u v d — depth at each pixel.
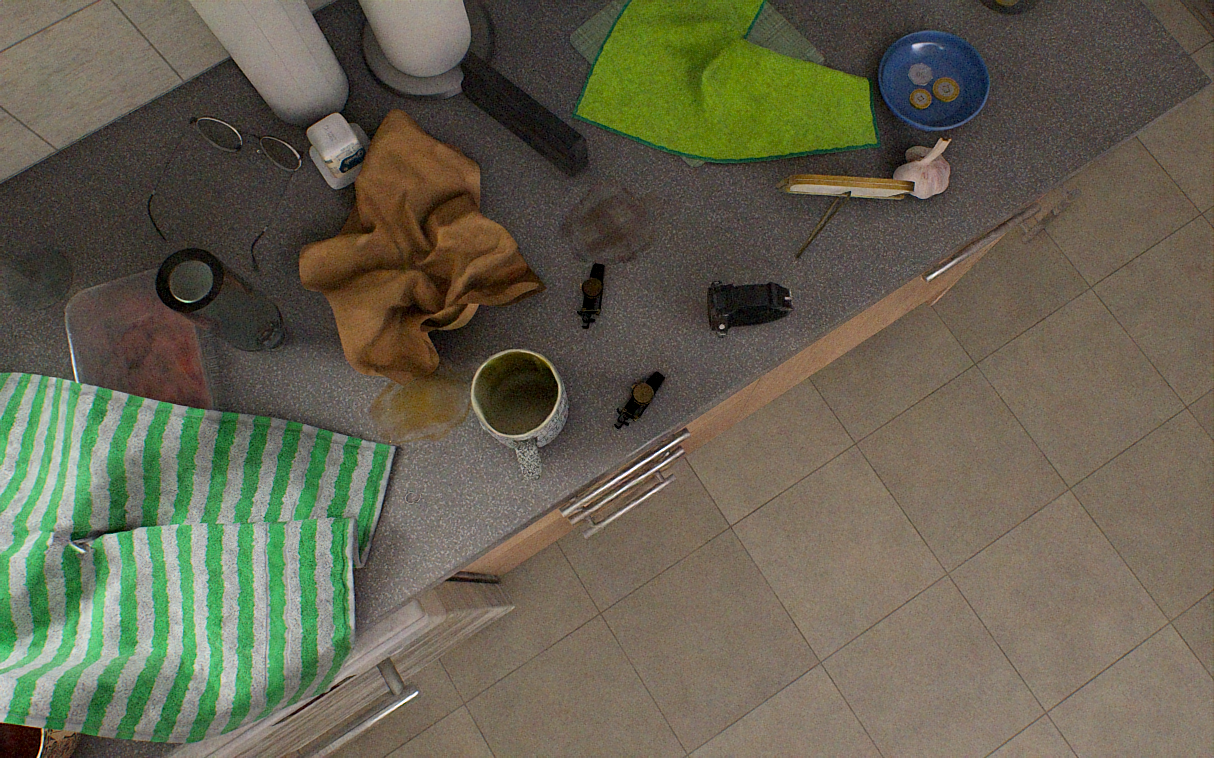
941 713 1.724
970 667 1.743
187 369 0.947
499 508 0.914
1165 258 1.934
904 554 1.793
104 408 0.864
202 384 0.945
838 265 0.972
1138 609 1.767
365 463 0.921
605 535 1.804
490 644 1.757
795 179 0.868
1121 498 1.817
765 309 0.953
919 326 1.901
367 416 0.936
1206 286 1.919
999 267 1.931
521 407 0.931
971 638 1.756
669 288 0.967
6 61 0.875
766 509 1.815
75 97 0.957
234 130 0.974
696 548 1.797
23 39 0.865
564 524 1.505
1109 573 1.783
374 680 1.275
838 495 1.820
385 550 0.905
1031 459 1.835
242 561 0.876
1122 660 1.745
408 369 0.924
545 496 0.916
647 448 0.951
